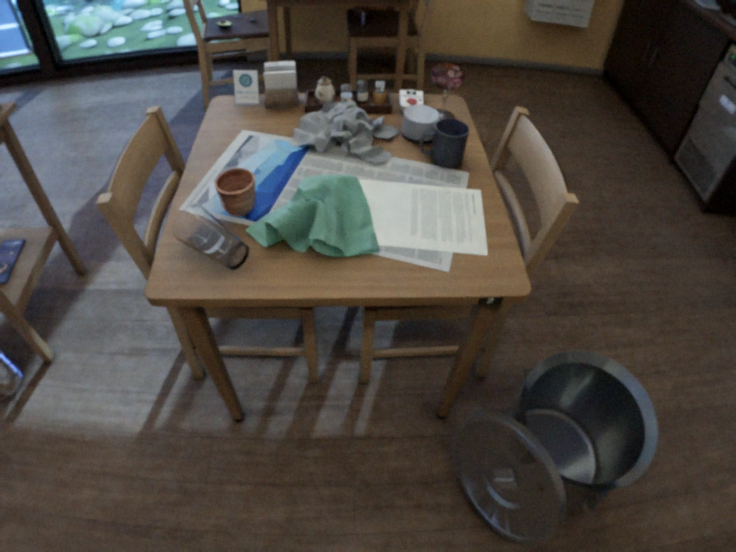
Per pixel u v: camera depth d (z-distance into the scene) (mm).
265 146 1214
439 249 991
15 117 2695
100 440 1396
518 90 2924
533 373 1211
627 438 1200
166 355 1618
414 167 1169
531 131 1186
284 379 1578
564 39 2988
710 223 2169
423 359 1642
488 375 1604
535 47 3047
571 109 2810
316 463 1395
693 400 1524
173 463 1369
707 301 1830
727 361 1629
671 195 2299
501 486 1192
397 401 1537
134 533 1216
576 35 2958
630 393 1190
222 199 986
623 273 1922
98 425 1429
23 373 1529
